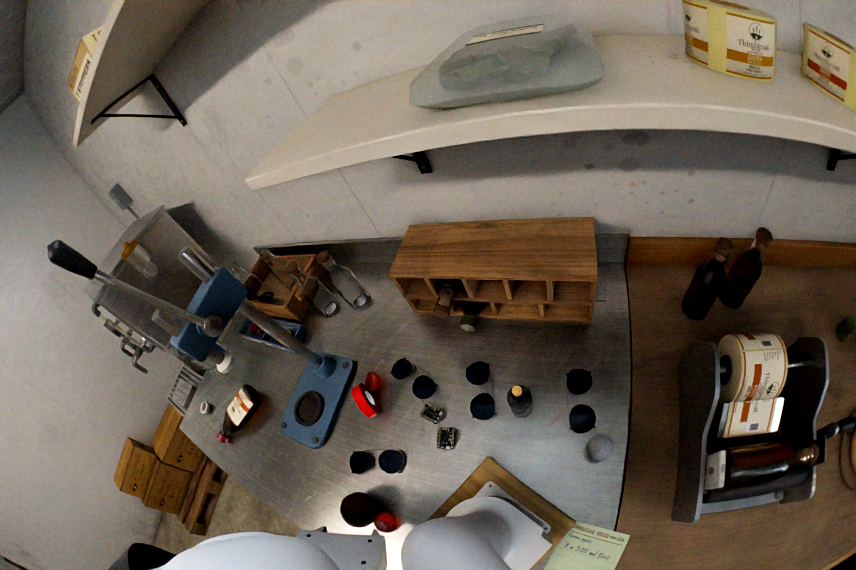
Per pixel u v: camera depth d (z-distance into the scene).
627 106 0.172
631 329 0.500
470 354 0.601
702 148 0.352
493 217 0.635
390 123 0.281
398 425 0.555
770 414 0.217
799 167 0.259
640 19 0.258
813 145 0.214
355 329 0.750
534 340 0.568
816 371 0.188
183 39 0.430
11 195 0.690
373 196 0.689
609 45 0.259
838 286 0.272
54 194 0.991
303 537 0.304
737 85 0.144
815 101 0.095
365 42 0.407
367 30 0.389
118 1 0.153
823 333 0.264
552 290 0.505
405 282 0.661
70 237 1.128
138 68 0.394
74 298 1.156
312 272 0.859
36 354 0.855
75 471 0.898
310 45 0.426
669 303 0.493
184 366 1.313
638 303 0.523
